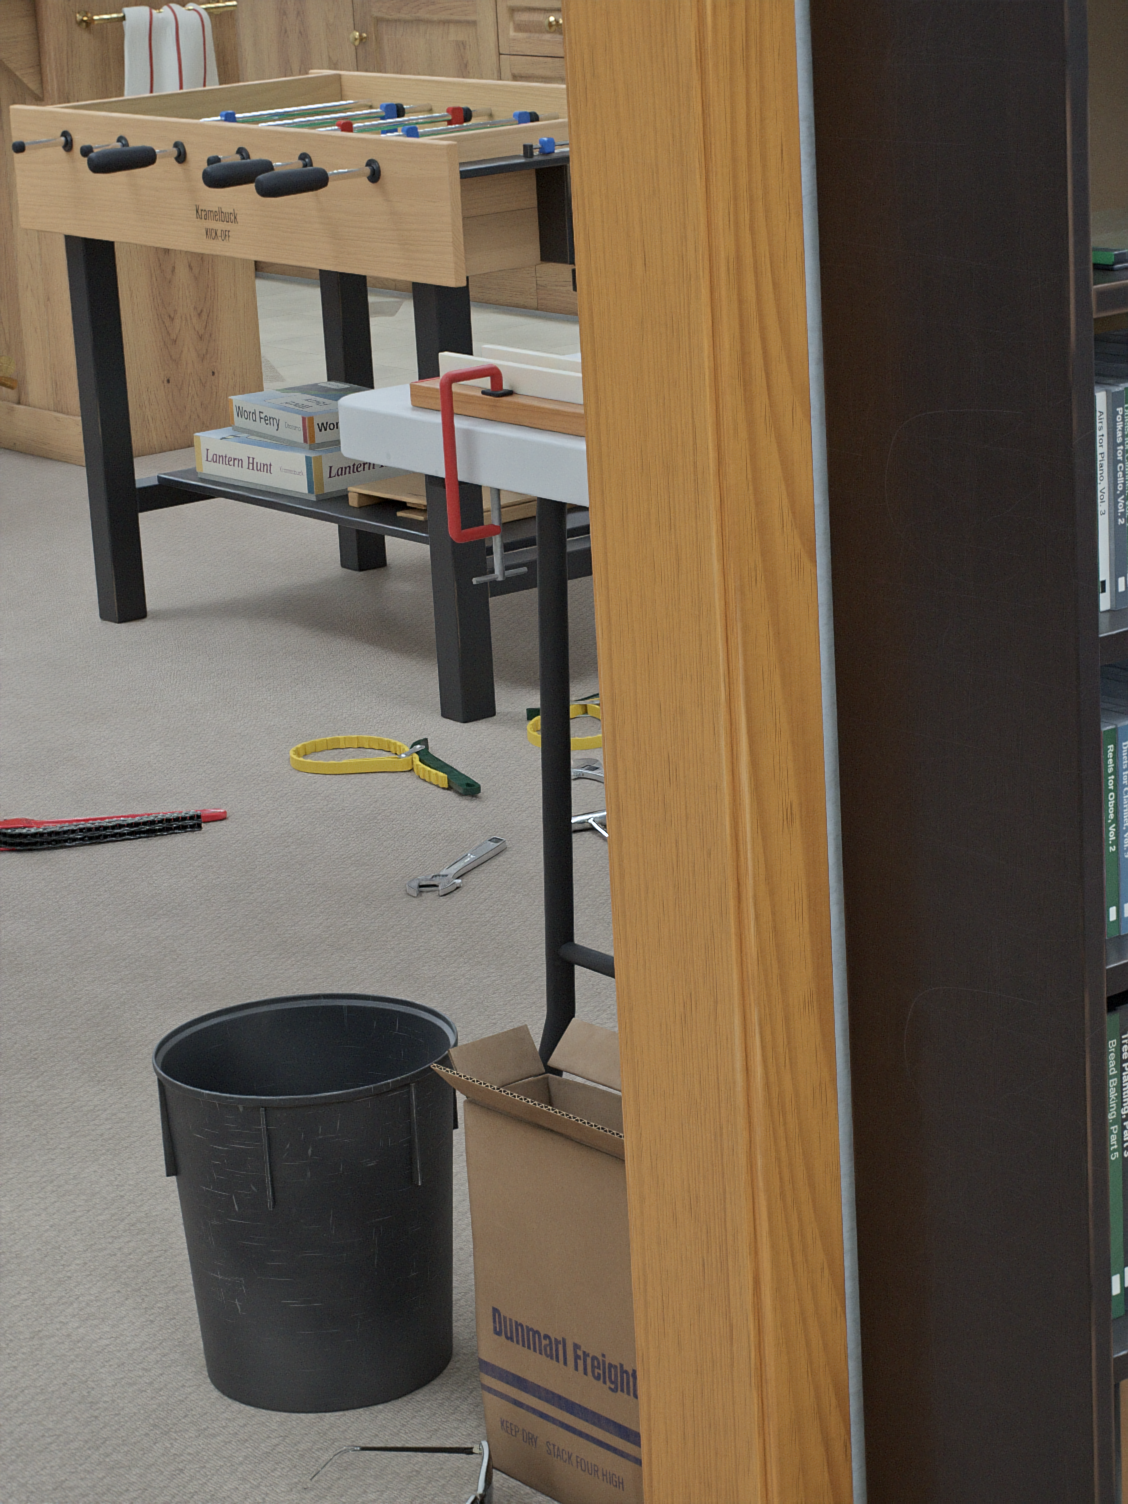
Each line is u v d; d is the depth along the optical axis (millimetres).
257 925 4116
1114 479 2058
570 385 2818
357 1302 2877
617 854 2265
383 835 4428
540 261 4834
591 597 5580
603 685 2240
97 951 4059
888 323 2080
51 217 5439
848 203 2086
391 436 2943
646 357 2142
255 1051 3033
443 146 4632
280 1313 2877
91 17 6632
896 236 2060
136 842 4457
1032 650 2042
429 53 8316
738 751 2158
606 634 2228
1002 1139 2146
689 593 2156
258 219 5000
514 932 4041
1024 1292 2158
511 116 5387
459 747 4794
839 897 2240
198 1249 2911
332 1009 3037
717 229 2077
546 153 4744
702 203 2078
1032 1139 2125
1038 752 2055
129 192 5250
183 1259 3215
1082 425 1986
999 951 2115
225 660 5324
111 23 6711
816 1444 2292
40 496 6590
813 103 2093
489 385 2901
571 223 4776
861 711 2167
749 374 2107
